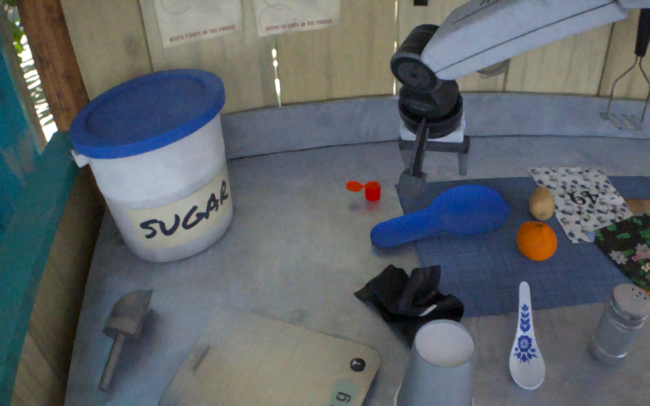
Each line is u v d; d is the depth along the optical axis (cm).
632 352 67.5
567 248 78.2
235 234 80.4
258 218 82.4
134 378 65.9
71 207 79.9
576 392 64.2
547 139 96.2
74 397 64.3
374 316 71.0
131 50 72.7
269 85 83.7
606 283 74.2
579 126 95.6
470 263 76.1
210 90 65.1
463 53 41.8
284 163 90.8
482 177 88.2
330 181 87.5
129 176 63.5
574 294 72.9
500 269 75.5
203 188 70.7
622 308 58.9
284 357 65.3
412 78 48.8
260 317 68.8
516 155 92.5
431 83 48.4
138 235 72.9
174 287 74.5
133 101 65.9
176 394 62.4
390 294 70.7
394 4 74.6
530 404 63.3
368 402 63.8
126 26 68.9
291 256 77.4
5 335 53.7
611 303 60.4
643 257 77.2
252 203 84.6
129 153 59.3
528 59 85.0
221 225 78.7
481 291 73.1
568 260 76.7
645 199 86.2
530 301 72.1
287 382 63.3
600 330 64.1
